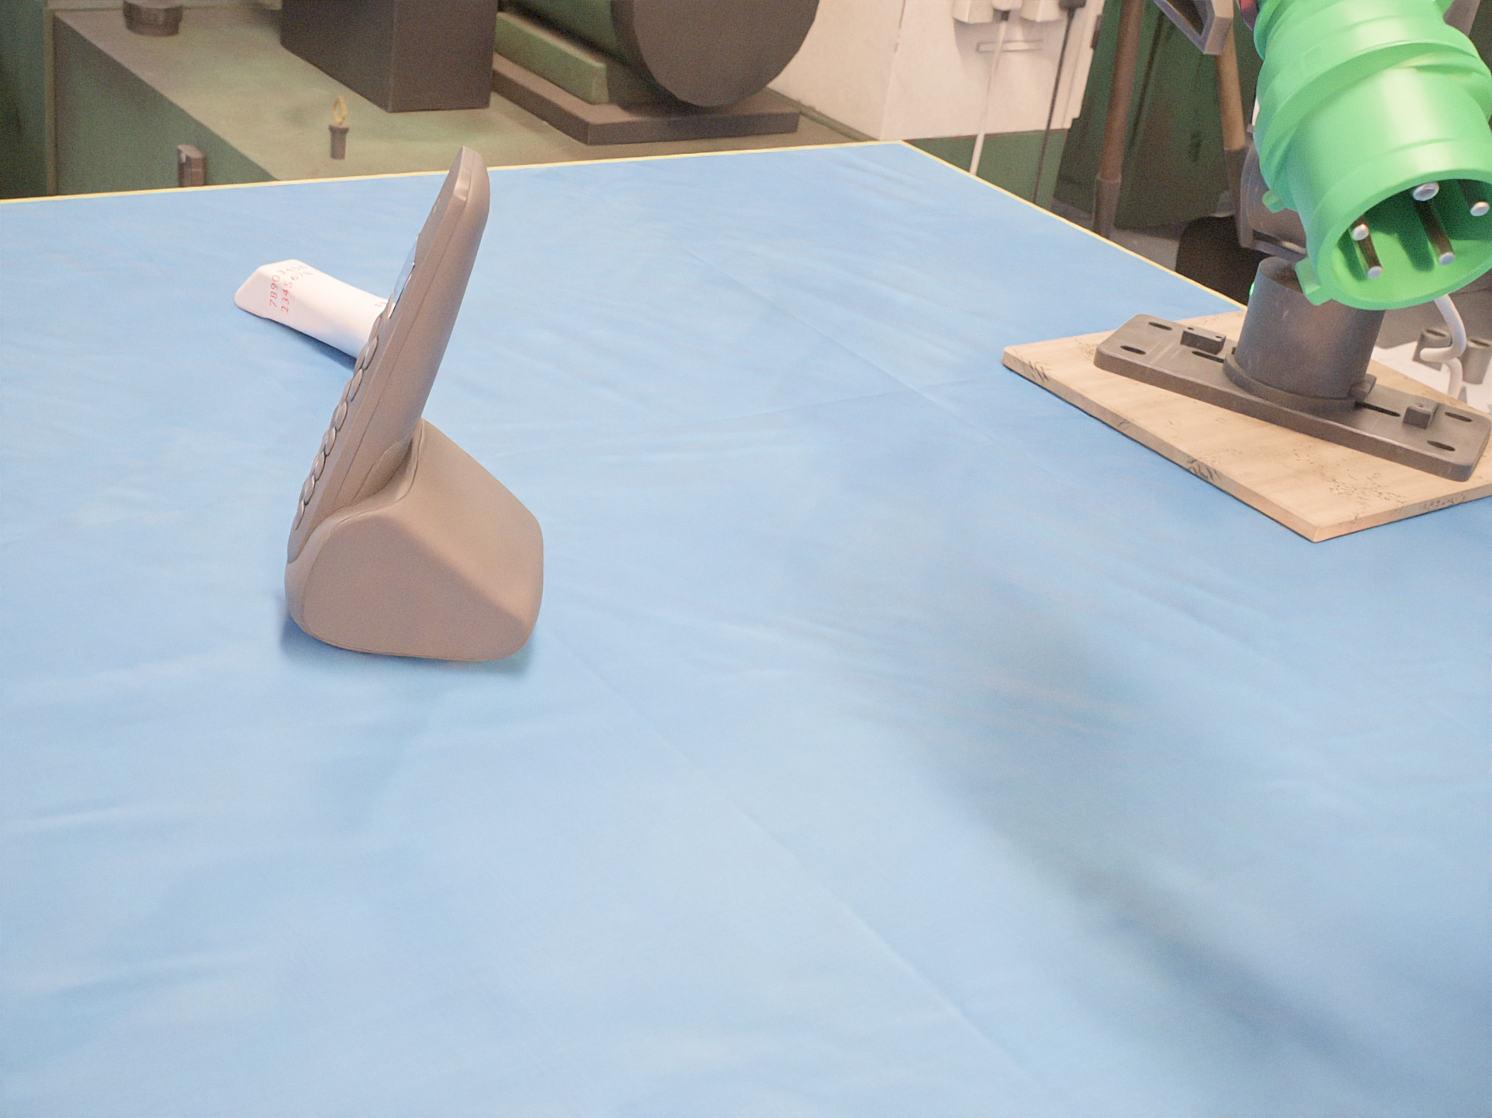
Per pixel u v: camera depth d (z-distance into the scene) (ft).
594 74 7.741
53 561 2.284
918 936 1.897
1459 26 2.898
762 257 3.601
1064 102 8.851
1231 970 1.921
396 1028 1.682
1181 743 2.288
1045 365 3.227
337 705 2.105
